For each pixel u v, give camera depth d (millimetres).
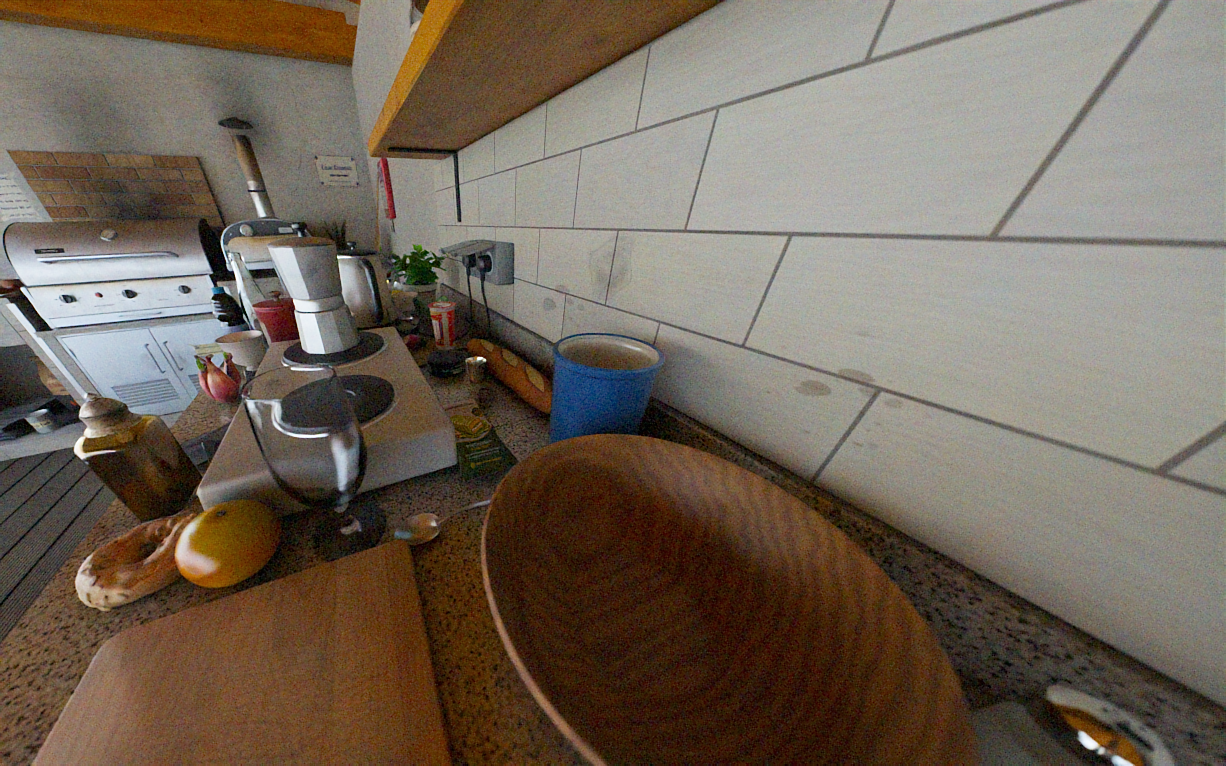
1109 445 164
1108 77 146
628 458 311
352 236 2581
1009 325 181
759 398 308
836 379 254
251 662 219
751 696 196
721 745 175
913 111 194
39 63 1665
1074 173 157
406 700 200
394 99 511
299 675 212
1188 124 134
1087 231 157
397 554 287
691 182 320
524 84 427
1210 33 128
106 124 1841
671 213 346
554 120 477
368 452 345
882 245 217
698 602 258
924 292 206
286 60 1998
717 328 329
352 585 264
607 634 241
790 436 292
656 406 411
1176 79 134
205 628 238
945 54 180
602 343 403
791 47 235
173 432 505
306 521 348
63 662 240
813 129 234
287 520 350
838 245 236
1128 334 154
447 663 234
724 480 273
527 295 667
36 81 1686
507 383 586
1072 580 182
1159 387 150
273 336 709
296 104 2105
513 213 644
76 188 1890
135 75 1801
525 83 424
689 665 223
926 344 210
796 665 199
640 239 389
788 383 284
